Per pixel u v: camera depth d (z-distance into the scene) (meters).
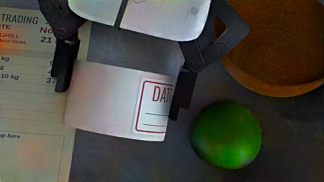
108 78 0.527
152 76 0.533
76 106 0.538
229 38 0.535
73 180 0.609
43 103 0.653
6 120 0.639
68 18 0.535
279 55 0.696
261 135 0.606
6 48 0.687
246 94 0.675
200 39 0.711
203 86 0.677
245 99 0.672
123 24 0.517
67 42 0.538
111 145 0.632
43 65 0.678
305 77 0.672
